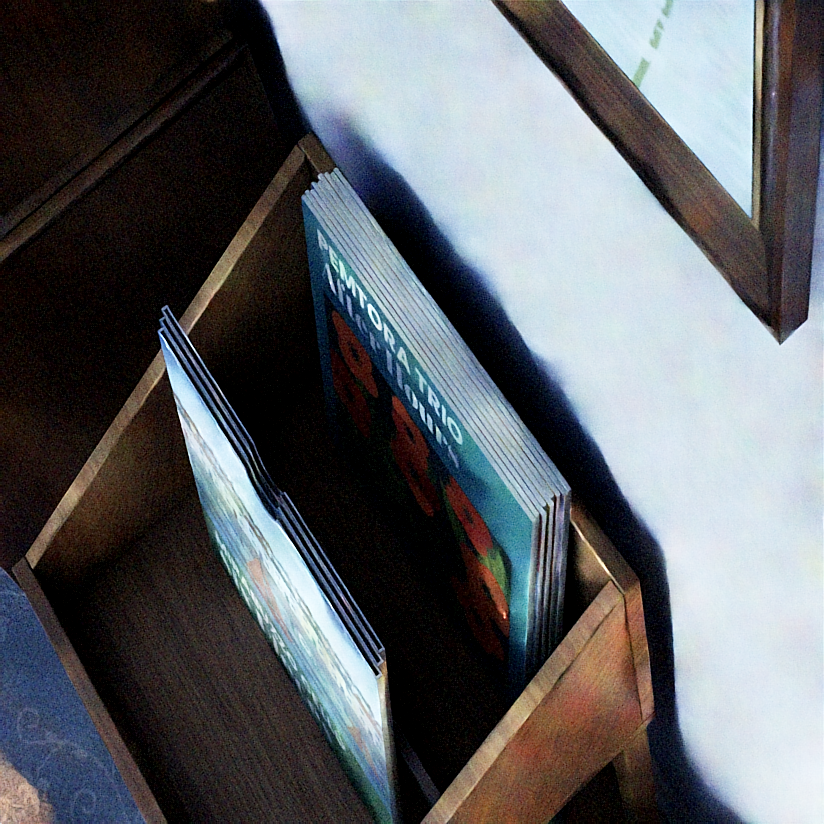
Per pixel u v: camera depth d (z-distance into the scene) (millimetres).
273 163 1579
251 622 1549
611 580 1213
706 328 864
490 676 1477
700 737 1493
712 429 951
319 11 1273
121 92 1397
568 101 864
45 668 2194
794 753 1203
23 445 1597
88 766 2131
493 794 1295
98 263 1504
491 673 1470
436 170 1213
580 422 1240
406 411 1346
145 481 1548
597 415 1180
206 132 1490
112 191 1457
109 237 1492
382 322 1298
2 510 1639
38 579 1520
